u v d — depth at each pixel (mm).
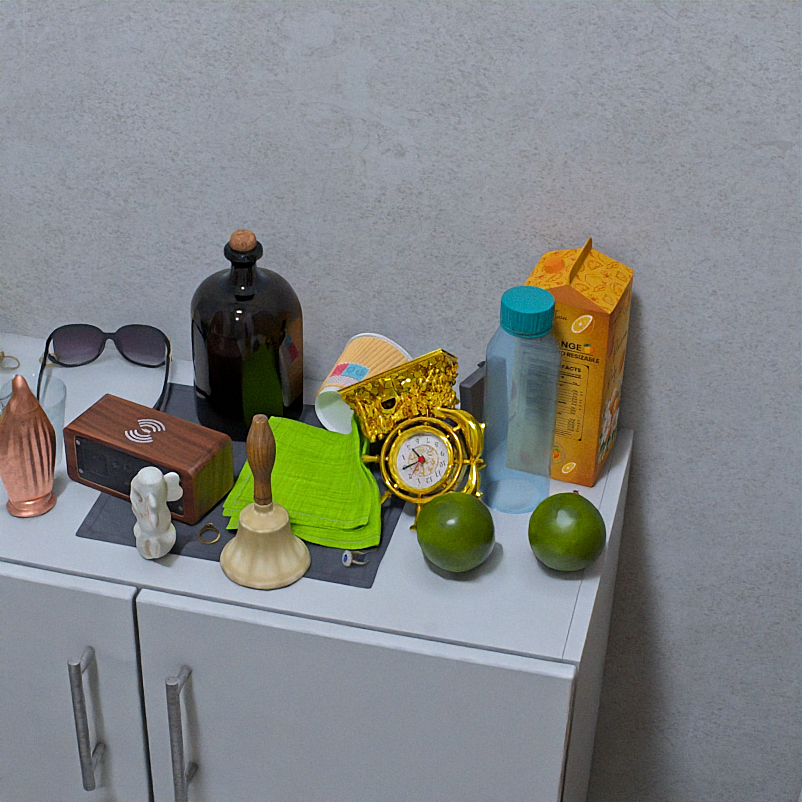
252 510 1620
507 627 1588
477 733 1602
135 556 1658
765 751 2044
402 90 1695
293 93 1724
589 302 1652
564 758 1599
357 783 1675
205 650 1625
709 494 1865
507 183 1723
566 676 1541
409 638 1577
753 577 1911
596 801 2152
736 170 1658
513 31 1635
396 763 1648
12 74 1785
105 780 1761
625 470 1789
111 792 1770
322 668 1603
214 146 1777
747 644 1963
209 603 1609
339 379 1782
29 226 1883
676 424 1828
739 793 2091
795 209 1665
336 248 1809
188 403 1863
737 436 1818
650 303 1758
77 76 1769
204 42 1715
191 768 1707
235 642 1610
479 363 1738
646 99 1640
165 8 1705
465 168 1725
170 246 1855
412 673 1580
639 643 1999
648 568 1938
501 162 1712
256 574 1621
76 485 1744
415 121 1710
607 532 1702
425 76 1681
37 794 1801
